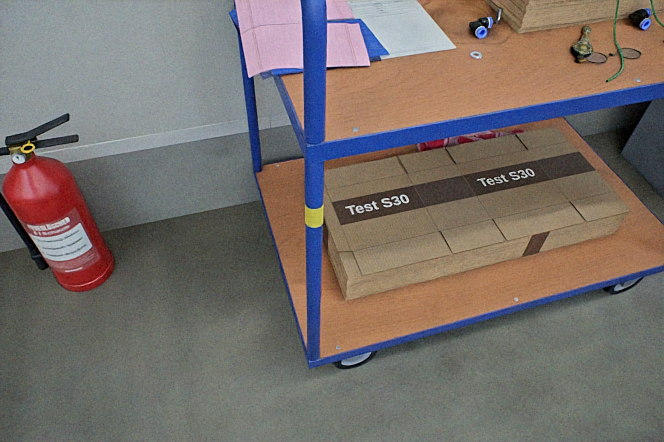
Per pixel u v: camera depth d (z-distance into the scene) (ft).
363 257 3.794
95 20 3.606
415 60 2.529
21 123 4.004
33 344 4.293
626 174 5.884
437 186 4.303
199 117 4.456
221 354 4.286
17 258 4.855
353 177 4.340
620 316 4.650
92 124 4.196
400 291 3.974
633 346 4.458
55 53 3.691
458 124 2.253
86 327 4.409
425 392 4.129
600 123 6.229
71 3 3.479
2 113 3.900
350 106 2.269
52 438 3.812
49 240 4.076
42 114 4.002
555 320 4.601
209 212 5.304
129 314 4.504
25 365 4.172
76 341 4.322
